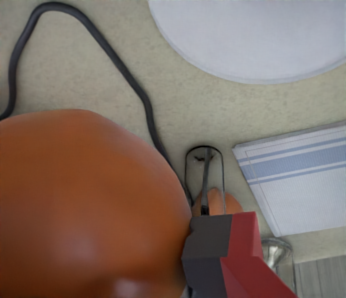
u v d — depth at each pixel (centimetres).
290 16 27.0
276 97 45.7
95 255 9.3
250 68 26.3
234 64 26.2
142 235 9.7
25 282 9.2
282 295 8.3
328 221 61.7
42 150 9.7
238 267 9.3
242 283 8.8
